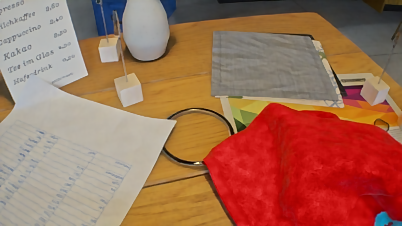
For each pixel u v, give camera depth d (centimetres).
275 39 44.7
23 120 31.9
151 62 40.4
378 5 239.5
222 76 37.4
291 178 21.4
